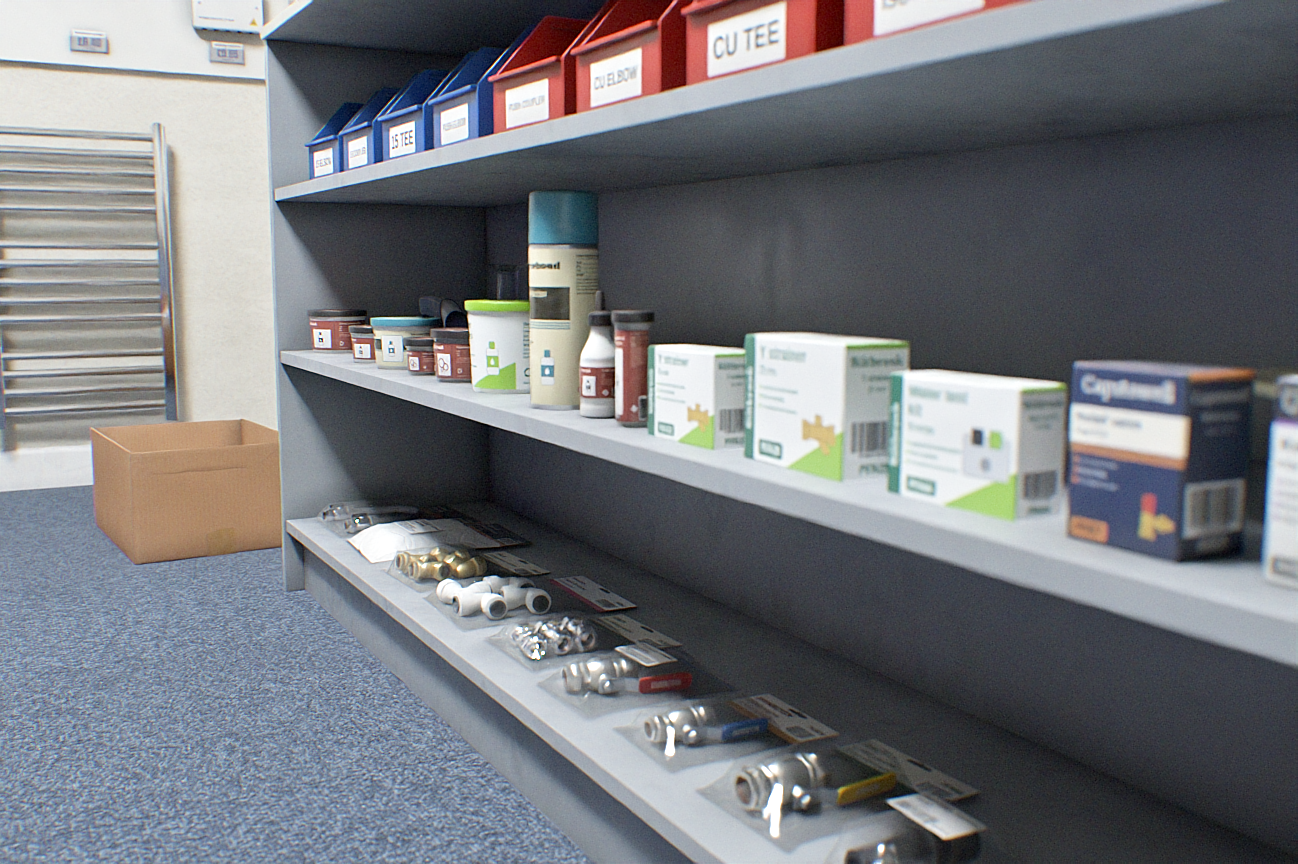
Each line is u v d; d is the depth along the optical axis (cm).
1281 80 66.6
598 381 105.6
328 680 154.8
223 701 147.2
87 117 286.1
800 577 133.0
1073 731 100.6
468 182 147.3
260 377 311.9
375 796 120.8
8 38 275.0
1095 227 95.7
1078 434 58.7
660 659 116.2
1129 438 56.0
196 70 294.8
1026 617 104.4
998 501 63.9
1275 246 82.7
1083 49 57.4
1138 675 94.6
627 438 94.1
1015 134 93.6
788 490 74.0
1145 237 91.7
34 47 277.7
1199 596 49.4
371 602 164.5
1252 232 84.1
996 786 95.3
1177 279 89.5
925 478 68.6
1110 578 53.3
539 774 117.2
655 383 94.3
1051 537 59.7
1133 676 95.0
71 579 204.6
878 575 121.4
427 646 144.7
